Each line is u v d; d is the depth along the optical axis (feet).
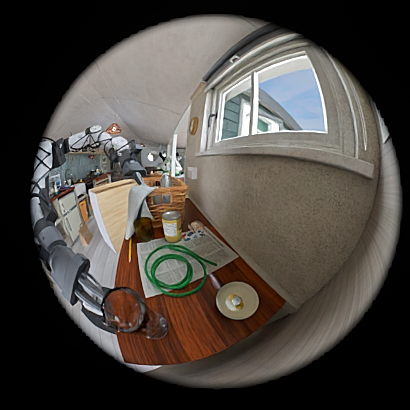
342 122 0.278
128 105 2.893
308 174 0.578
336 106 0.251
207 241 1.417
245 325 0.446
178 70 1.288
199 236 1.500
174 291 0.694
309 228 0.594
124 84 1.318
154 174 10.114
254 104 1.105
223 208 1.636
